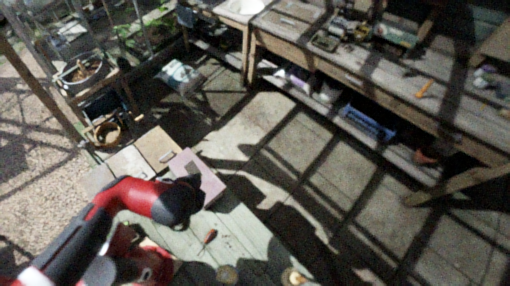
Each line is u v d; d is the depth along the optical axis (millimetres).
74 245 336
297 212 1091
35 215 1881
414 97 556
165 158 1177
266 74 1776
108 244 434
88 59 1827
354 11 1011
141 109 2394
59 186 2046
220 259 670
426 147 640
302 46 1173
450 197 537
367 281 580
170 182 468
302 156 1338
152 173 1142
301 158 1333
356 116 1074
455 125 394
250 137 1671
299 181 1229
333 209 964
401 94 609
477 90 378
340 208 940
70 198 1918
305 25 1216
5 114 3274
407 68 649
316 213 1014
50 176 2186
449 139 434
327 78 1261
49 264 303
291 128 1537
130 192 450
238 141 1698
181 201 393
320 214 994
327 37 1055
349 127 1093
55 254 321
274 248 603
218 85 2209
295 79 1523
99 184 1207
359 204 878
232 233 728
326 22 1144
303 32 1184
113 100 2435
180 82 2302
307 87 1427
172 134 2029
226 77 2237
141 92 2574
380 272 569
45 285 267
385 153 836
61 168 2209
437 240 476
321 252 836
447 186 454
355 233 785
